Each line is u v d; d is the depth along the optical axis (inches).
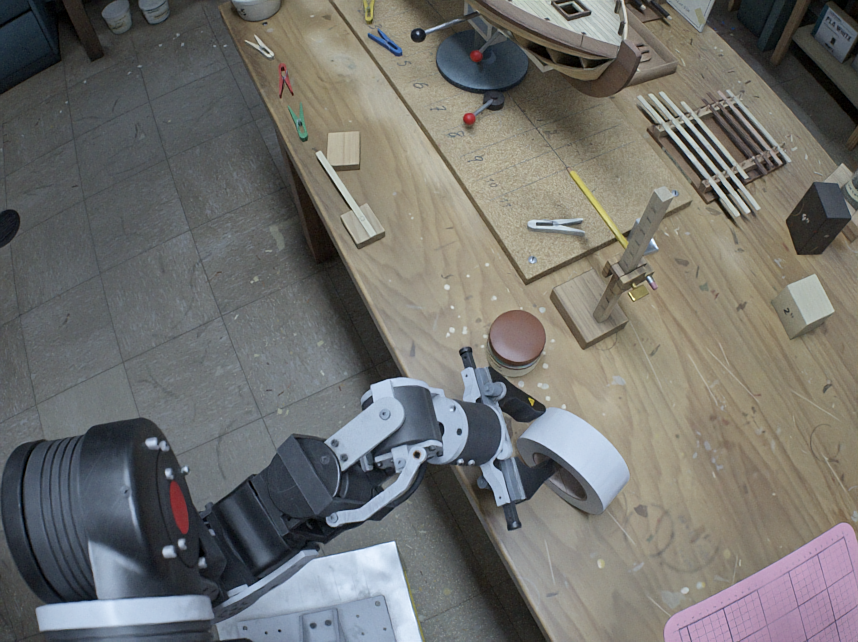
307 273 67.86
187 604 11.08
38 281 68.35
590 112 35.41
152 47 85.71
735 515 25.88
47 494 10.86
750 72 38.45
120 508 10.76
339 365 63.29
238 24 40.74
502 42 37.34
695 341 29.80
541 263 31.04
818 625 22.83
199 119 78.30
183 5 90.07
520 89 36.21
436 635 51.66
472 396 23.06
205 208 71.96
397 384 19.59
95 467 11.14
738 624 23.42
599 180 33.22
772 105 37.07
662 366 29.29
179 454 59.34
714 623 23.58
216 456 59.29
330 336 64.66
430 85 36.41
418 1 40.12
